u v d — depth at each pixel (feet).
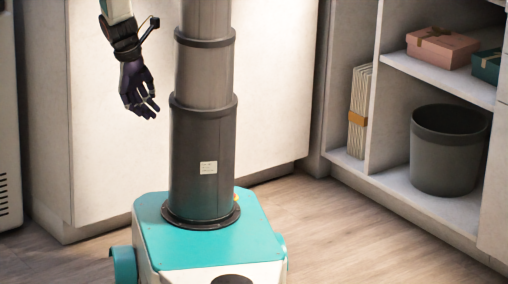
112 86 9.804
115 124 9.970
